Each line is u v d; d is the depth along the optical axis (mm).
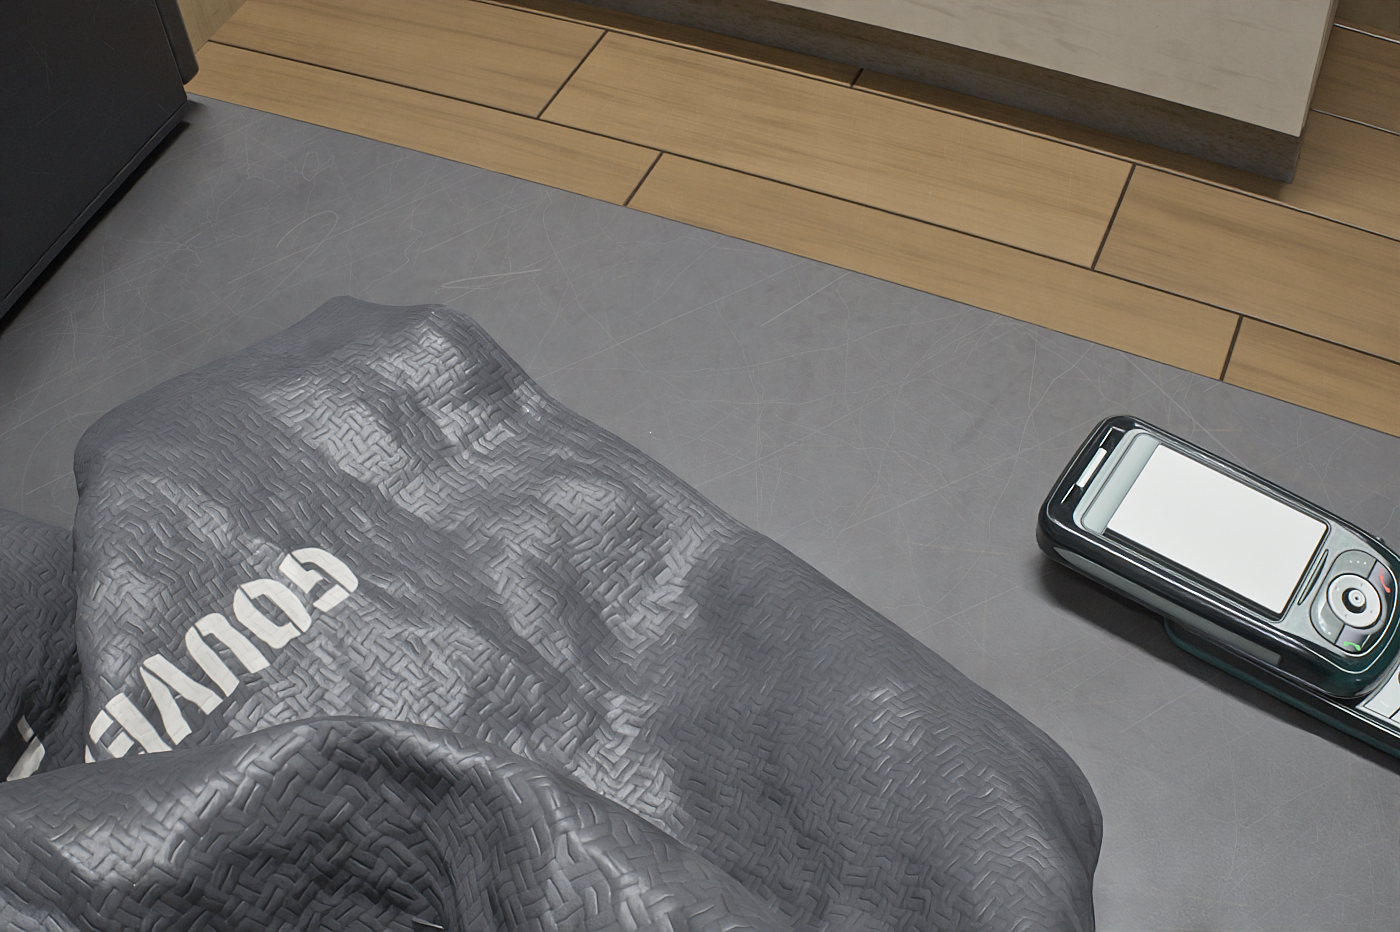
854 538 444
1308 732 396
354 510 431
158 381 498
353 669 402
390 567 423
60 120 509
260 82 1815
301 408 446
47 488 475
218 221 541
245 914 279
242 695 389
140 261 532
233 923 277
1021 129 1674
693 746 396
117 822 271
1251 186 1602
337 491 432
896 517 447
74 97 512
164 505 409
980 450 459
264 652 398
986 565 435
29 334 516
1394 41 1739
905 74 1728
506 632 412
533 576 424
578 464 452
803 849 360
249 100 1796
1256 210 1581
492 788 273
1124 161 1637
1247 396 464
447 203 537
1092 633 420
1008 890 311
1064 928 301
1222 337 1481
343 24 1870
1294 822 382
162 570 395
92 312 519
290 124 570
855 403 473
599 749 405
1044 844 323
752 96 1732
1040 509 420
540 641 413
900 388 475
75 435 487
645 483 449
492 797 273
